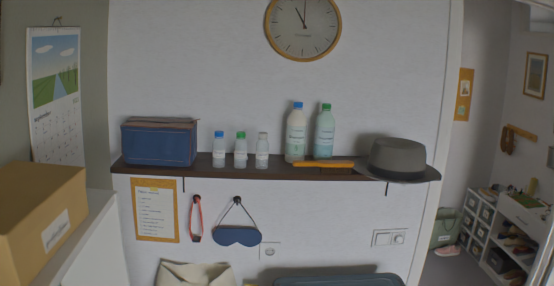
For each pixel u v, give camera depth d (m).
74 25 0.940
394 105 1.380
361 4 1.277
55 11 0.811
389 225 1.509
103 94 1.240
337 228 1.490
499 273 2.751
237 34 1.272
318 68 1.324
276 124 1.363
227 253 1.480
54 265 0.460
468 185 3.538
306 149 1.395
